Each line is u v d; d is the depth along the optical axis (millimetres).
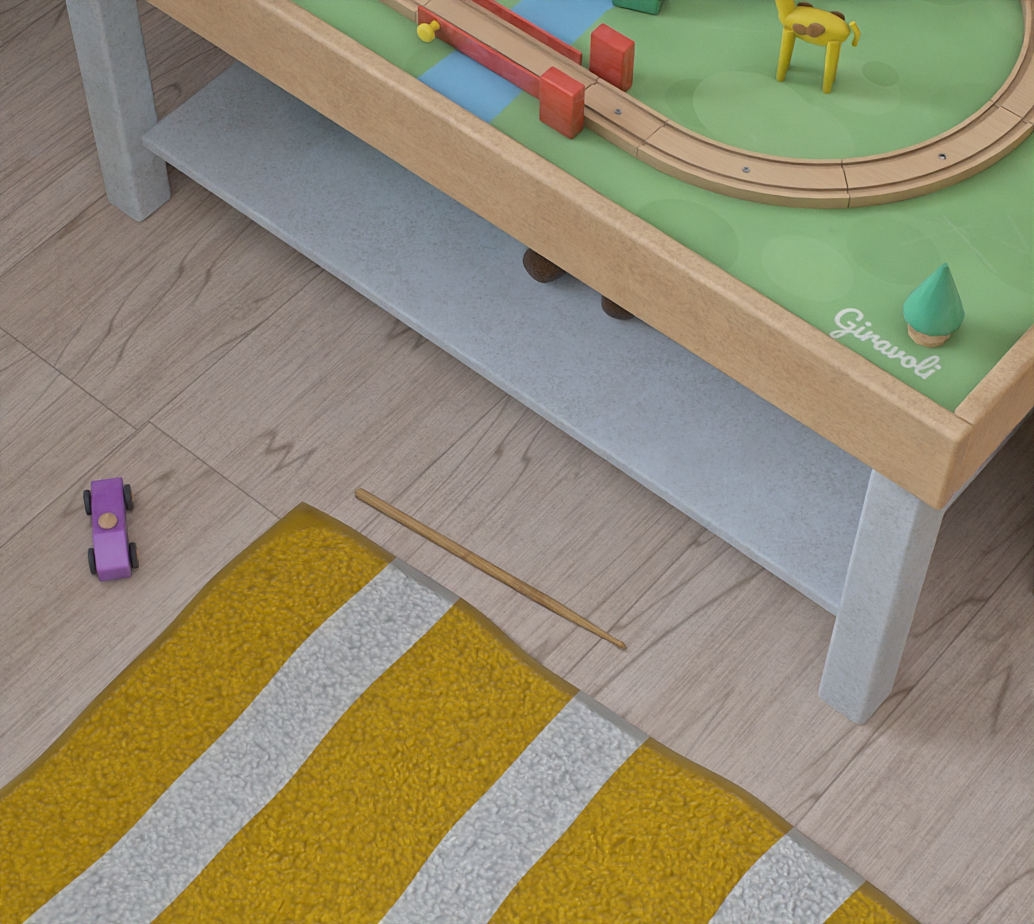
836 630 1894
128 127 2205
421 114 1762
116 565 2042
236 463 2143
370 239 2151
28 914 1871
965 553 2083
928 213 1714
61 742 1960
